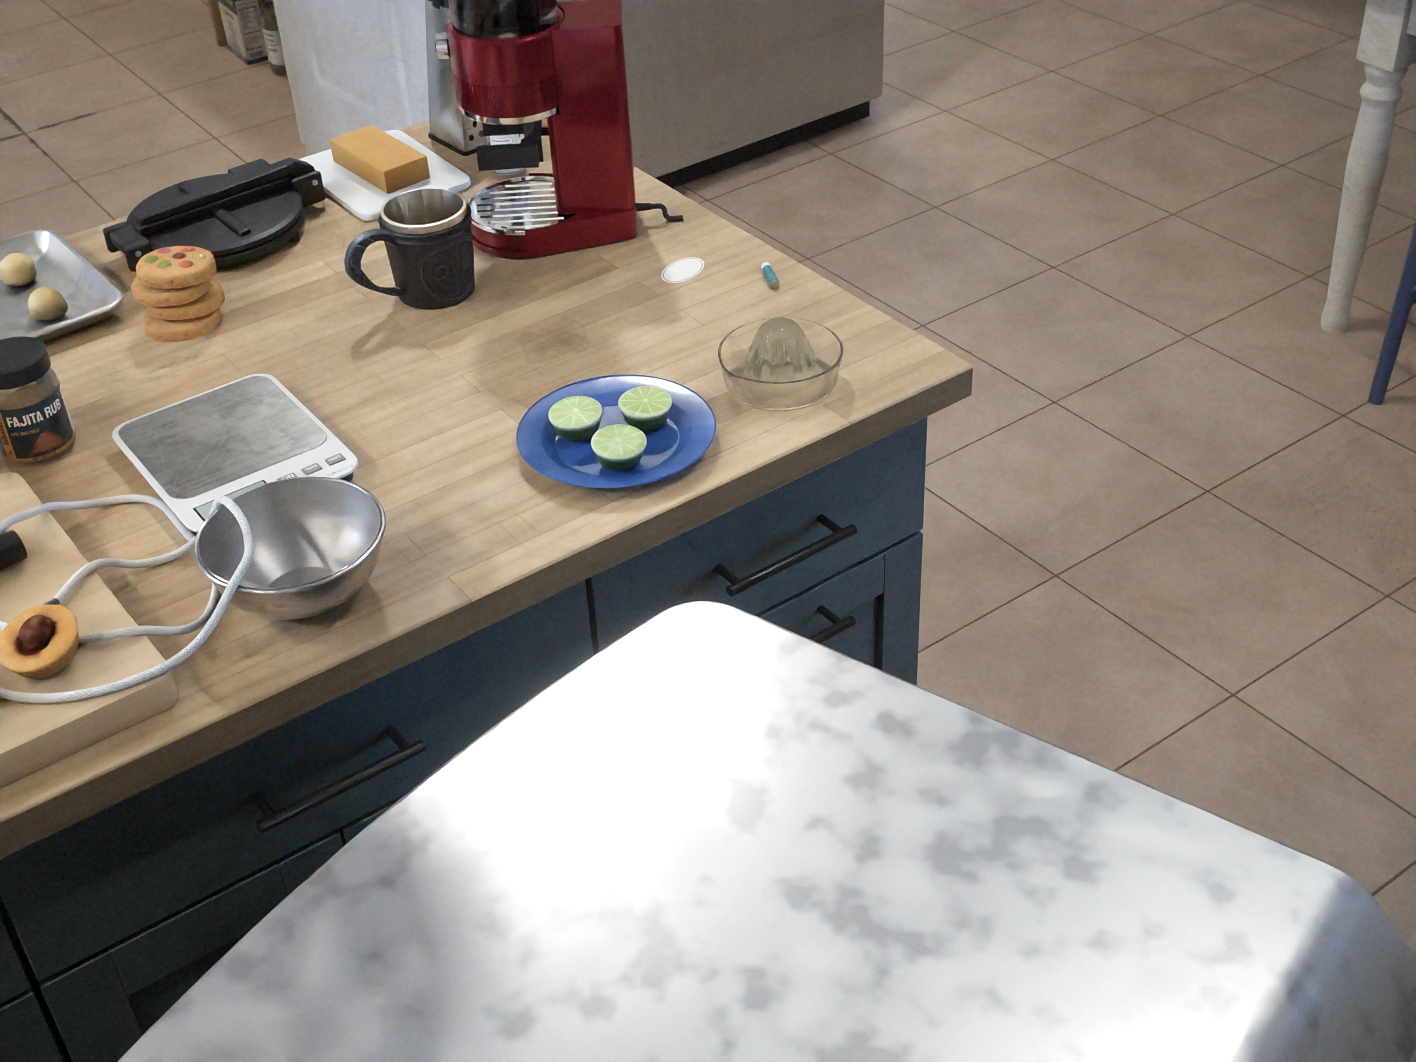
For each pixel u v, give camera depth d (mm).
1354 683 2660
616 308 1855
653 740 1247
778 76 4057
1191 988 1054
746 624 1344
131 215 2010
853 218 3951
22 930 1393
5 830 1300
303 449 1628
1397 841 2405
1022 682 2696
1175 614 2808
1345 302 3424
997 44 4720
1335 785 2494
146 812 1411
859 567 1829
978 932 1095
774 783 1207
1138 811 1171
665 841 1169
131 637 1405
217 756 1428
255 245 1953
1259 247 3758
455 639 1485
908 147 4233
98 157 4404
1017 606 2842
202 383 1772
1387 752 2541
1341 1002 1069
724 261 1927
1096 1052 1021
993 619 2818
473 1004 1069
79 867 1397
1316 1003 1057
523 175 2123
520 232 1932
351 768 1526
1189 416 3256
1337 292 3414
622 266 1928
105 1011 1488
